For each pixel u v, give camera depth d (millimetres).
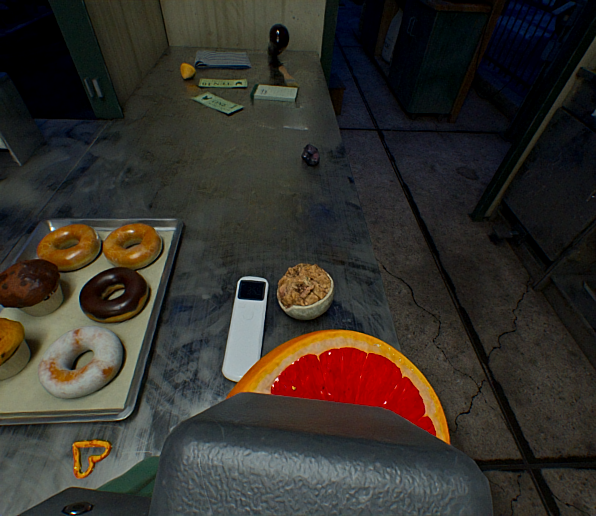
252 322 436
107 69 790
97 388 378
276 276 525
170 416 376
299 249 568
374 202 2183
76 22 714
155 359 422
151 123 863
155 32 1184
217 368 417
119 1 911
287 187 692
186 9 1241
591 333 1440
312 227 609
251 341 420
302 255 559
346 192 689
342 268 542
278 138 836
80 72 787
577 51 1389
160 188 671
